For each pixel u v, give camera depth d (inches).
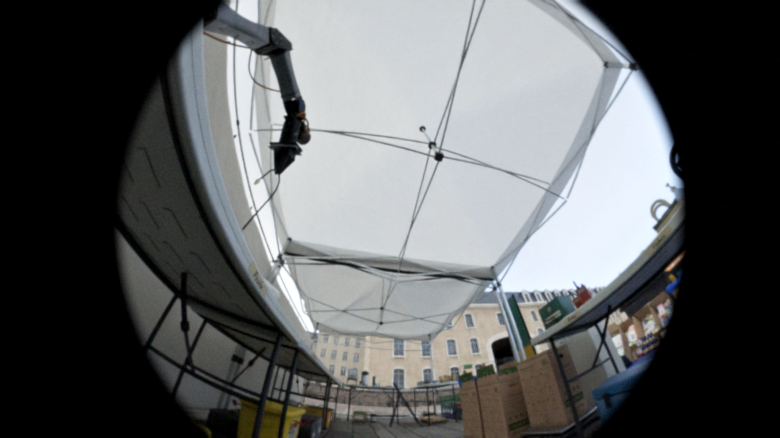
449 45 46.97
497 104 63.85
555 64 42.31
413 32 44.32
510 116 63.88
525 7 28.79
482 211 92.03
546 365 35.29
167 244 12.34
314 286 114.77
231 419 22.92
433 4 34.82
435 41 46.42
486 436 37.38
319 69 49.10
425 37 45.54
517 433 30.60
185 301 14.77
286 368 68.79
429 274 90.84
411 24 41.77
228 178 40.32
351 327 162.22
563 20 26.66
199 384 24.76
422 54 51.50
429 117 77.56
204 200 7.98
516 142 68.06
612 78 31.87
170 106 4.28
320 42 42.76
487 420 40.84
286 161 21.46
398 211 92.03
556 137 58.70
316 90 53.65
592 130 44.87
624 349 55.18
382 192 89.24
